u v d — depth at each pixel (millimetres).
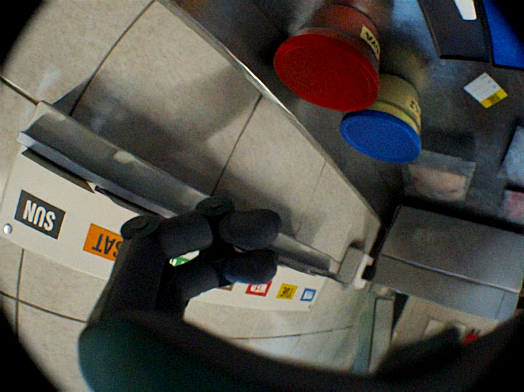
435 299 582
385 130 315
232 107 337
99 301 56
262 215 93
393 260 710
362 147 390
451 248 611
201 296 246
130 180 180
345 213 614
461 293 539
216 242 98
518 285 420
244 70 319
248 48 309
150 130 265
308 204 500
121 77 227
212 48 295
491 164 362
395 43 266
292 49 247
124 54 221
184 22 253
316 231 535
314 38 221
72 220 149
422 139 432
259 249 101
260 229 90
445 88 286
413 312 2425
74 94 194
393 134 314
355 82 256
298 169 456
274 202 428
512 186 368
